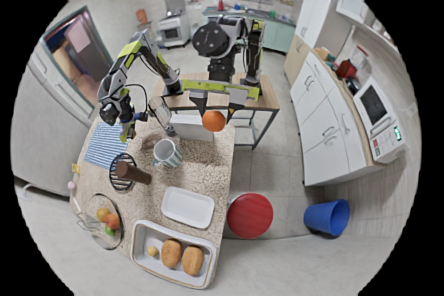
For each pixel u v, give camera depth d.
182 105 0.686
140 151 0.504
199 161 0.481
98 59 1.595
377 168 0.336
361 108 0.393
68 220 0.247
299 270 0.311
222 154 0.490
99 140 0.538
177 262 0.292
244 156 1.276
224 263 0.484
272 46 2.072
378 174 0.357
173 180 0.452
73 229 0.225
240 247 0.739
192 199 0.417
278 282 0.263
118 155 0.478
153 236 0.356
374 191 0.362
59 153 0.368
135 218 0.385
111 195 0.418
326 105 0.756
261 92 0.697
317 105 0.890
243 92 0.250
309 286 0.163
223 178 0.453
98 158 0.492
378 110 0.339
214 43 0.163
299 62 1.206
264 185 1.147
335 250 0.356
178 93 0.715
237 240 0.899
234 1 1.491
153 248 0.316
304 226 0.926
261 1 1.374
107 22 1.060
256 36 0.332
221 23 0.196
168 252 0.297
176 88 0.713
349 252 0.240
